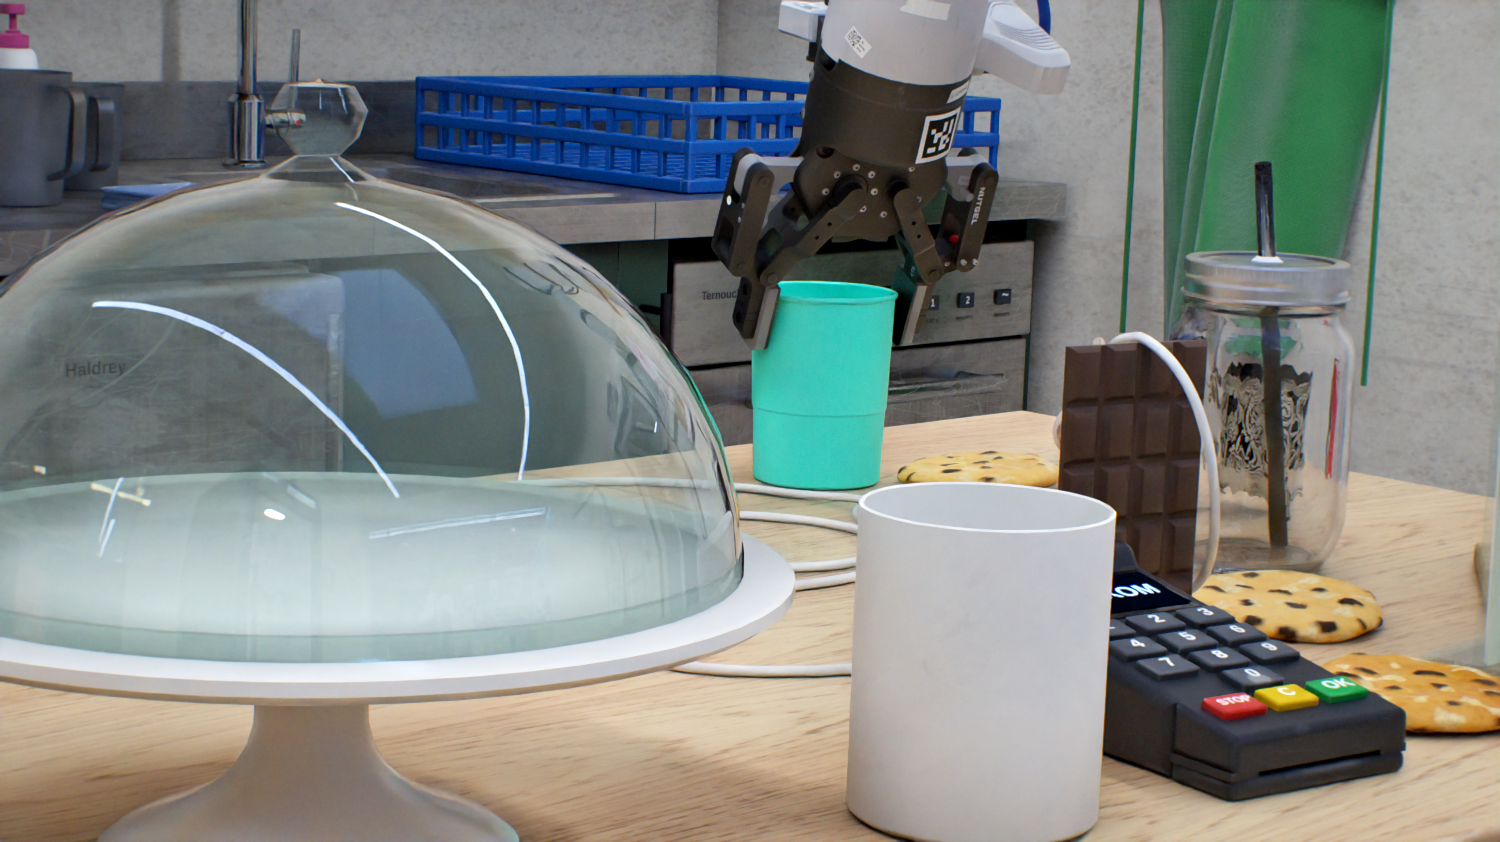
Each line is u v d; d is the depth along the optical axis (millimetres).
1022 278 3513
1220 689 985
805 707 1050
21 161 2751
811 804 932
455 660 735
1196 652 1007
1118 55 3457
